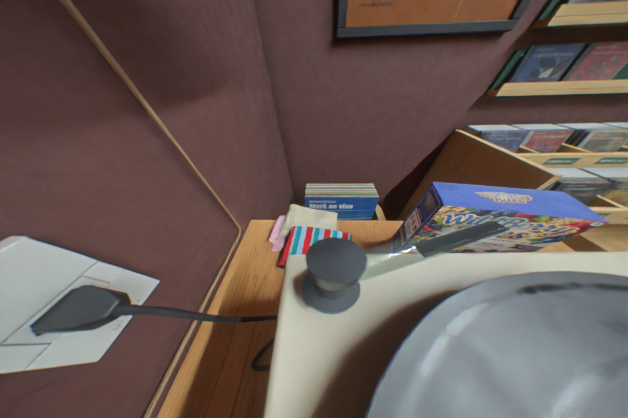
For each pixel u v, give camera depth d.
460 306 0.087
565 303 0.087
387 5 0.445
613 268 0.127
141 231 0.174
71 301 0.112
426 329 0.080
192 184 0.241
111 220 0.149
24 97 0.105
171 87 0.207
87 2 0.133
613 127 0.612
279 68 0.566
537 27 0.459
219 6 0.302
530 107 0.637
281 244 0.367
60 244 0.120
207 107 0.272
